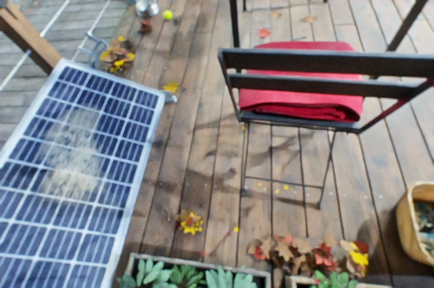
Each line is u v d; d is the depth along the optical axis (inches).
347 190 38.87
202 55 61.64
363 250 33.42
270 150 44.66
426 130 42.36
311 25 62.39
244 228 38.02
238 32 32.93
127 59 63.33
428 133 42.01
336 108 25.68
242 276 29.06
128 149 42.28
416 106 45.15
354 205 37.53
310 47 29.72
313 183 40.24
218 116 50.53
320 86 18.67
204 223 39.32
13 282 29.29
